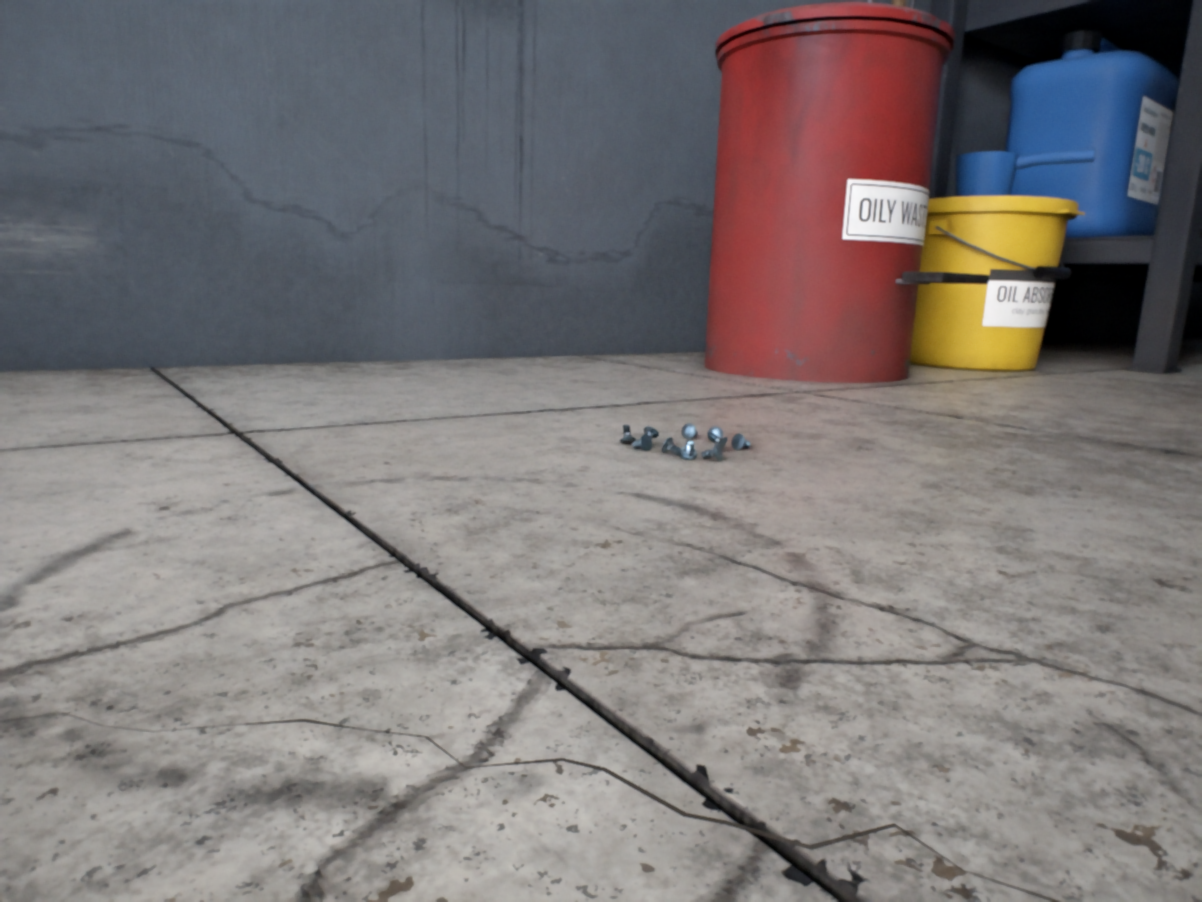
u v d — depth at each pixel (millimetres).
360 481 455
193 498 410
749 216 1040
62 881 152
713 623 278
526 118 1169
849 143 973
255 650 247
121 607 275
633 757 197
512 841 166
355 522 384
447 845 165
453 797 180
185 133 929
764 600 300
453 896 151
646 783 187
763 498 447
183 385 811
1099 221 1460
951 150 1759
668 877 158
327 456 515
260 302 1009
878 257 1008
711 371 1118
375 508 403
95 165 886
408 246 1104
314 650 248
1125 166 1448
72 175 876
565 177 1224
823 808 180
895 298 1034
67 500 399
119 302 922
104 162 890
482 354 1199
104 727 203
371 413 682
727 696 228
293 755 194
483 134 1136
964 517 422
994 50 1781
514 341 1226
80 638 251
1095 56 1435
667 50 1287
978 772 196
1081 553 368
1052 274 1219
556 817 174
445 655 248
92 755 190
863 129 970
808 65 967
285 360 1039
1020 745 208
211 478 450
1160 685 244
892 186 993
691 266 1398
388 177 1071
